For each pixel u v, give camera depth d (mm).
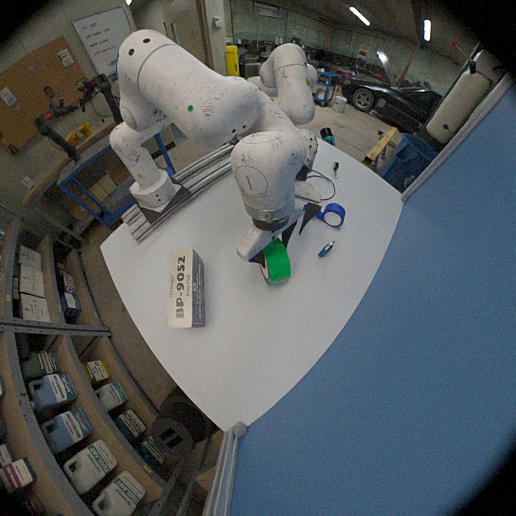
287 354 369
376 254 454
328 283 429
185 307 319
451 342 89
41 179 708
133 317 412
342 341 333
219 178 575
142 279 454
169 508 375
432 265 192
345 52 3709
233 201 542
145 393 942
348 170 608
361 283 423
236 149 152
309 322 395
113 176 1354
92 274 1328
